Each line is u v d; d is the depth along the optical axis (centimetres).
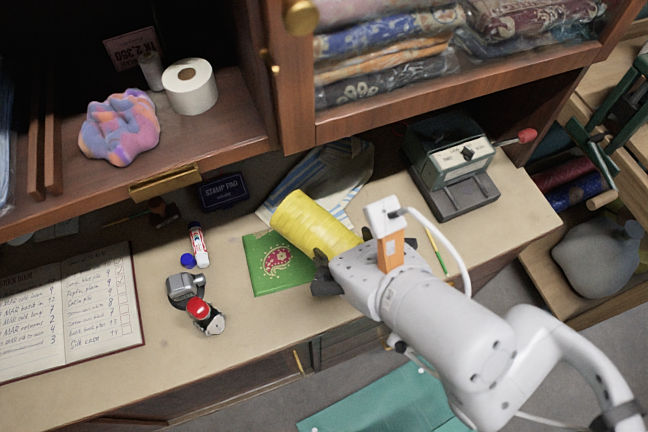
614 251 116.8
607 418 28.7
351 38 40.6
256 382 117.2
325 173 86.0
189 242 78.1
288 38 33.8
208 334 64.8
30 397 62.1
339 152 88.0
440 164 74.9
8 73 49.1
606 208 143.9
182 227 79.8
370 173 85.2
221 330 68.5
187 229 79.6
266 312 71.2
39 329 67.1
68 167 44.6
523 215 81.4
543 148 167.5
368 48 42.7
